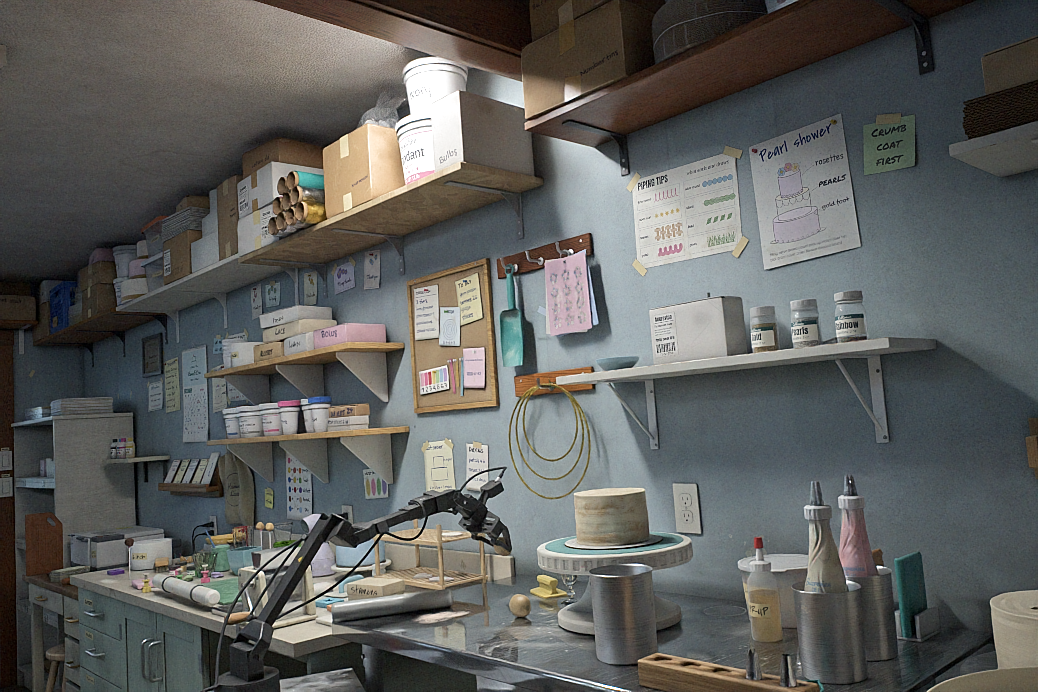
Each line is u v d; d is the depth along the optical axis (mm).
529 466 2317
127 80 2493
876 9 1527
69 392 5389
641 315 2081
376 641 1802
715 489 1918
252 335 3663
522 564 2387
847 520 1415
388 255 2899
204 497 4023
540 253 2329
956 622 1536
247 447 3440
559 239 2293
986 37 1509
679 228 1997
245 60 2416
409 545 2790
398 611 1940
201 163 3280
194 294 3839
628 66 1804
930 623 1471
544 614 1843
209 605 2349
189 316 4181
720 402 1910
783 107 1802
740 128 1880
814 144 1747
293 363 3088
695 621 1690
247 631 1708
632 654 1428
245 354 3341
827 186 1725
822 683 1268
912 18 1560
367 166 2449
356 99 2757
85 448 4526
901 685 1235
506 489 2440
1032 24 1455
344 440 2751
